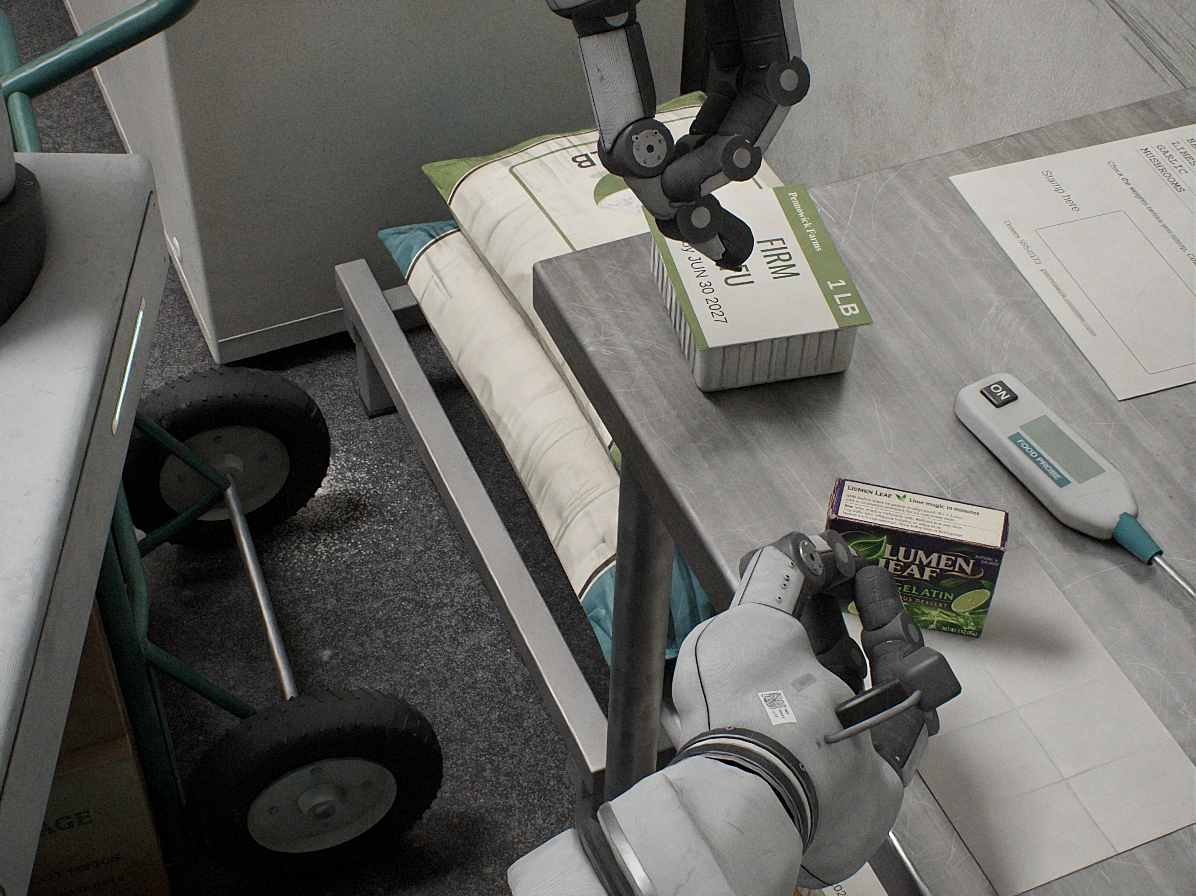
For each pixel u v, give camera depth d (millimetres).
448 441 1983
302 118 2088
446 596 2100
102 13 2378
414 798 1801
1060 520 1006
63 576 810
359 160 2161
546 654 1792
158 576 2110
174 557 2130
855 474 1030
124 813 1663
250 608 2082
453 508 1935
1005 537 905
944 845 869
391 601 2093
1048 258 1159
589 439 1793
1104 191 1206
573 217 1836
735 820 624
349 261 2261
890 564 925
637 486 1237
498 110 2194
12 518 805
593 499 1757
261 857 1784
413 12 2050
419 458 2245
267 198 2145
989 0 1740
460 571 2126
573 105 2236
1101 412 1068
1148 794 890
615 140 835
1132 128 1255
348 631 2063
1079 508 994
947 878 857
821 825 702
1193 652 951
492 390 1897
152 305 983
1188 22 1484
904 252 1161
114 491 902
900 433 1053
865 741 727
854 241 1167
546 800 1918
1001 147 1237
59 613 804
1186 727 918
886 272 1148
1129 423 1063
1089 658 945
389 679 2019
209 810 1704
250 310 2251
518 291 1833
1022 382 1084
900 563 922
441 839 1884
